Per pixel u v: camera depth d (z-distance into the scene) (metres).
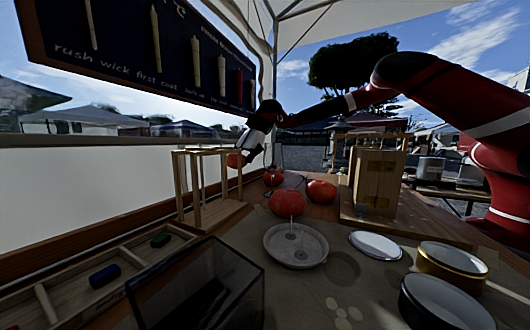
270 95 0.916
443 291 0.150
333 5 0.749
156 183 0.395
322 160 6.219
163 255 0.213
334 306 0.151
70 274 0.176
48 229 0.242
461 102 0.306
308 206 0.387
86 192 0.283
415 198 0.449
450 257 0.200
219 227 0.290
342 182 0.571
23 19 0.195
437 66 0.326
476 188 0.805
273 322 0.138
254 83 0.662
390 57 0.378
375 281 0.179
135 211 0.272
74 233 0.207
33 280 0.177
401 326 0.136
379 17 0.688
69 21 0.226
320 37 0.791
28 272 0.177
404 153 0.279
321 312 0.146
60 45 0.221
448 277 0.168
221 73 0.488
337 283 0.176
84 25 0.240
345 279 0.182
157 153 0.394
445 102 0.323
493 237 0.411
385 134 1.106
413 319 0.131
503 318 0.142
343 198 0.408
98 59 0.256
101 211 0.302
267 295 0.162
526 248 0.367
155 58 0.326
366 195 0.316
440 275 0.173
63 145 0.252
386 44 15.601
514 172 0.321
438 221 0.292
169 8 0.350
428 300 0.158
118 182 0.327
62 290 0.162
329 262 0.207
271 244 0.238
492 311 0.148
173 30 0.362
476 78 0.296
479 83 0.292
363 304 0.154
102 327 0.133
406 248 0.236
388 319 0.141
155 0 0.323
